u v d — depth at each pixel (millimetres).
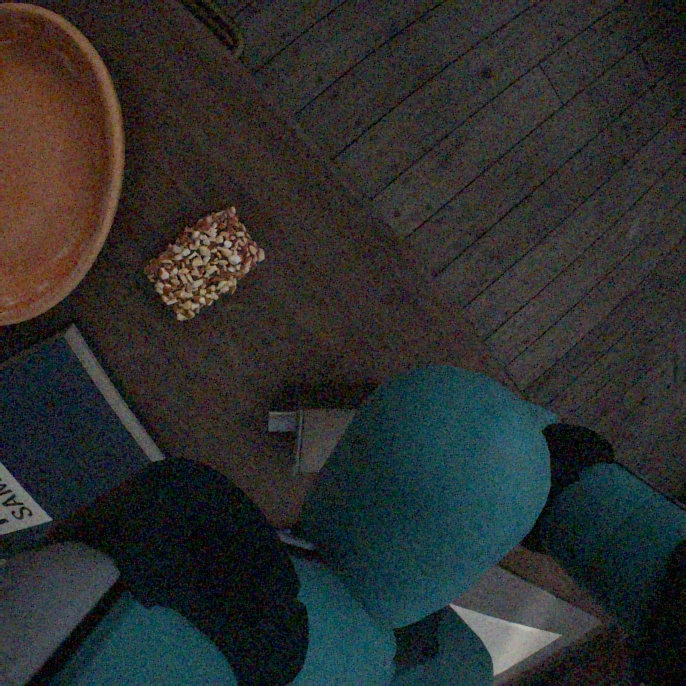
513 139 1113
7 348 218
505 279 1296
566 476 61
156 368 242
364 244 233
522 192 1185
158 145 192
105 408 220
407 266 243
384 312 253
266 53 920
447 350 271
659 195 1265
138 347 234
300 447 247
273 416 250
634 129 1147
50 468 230
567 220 1247
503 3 936
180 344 238
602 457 64
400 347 264
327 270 236
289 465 289
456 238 1212
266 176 209
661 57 1044
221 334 240
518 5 942
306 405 241
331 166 213
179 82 181
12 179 172
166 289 210
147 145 191
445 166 1119
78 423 220
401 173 1111
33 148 169
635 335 1507
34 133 166
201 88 184
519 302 1340
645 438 1814
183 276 210
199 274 211
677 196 1280
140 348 235
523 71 1030
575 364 1501
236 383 255
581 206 1234
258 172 207
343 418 242
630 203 1259
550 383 1514
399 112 1037
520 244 1255
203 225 201
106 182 172
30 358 199
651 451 1881
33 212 182
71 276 184
